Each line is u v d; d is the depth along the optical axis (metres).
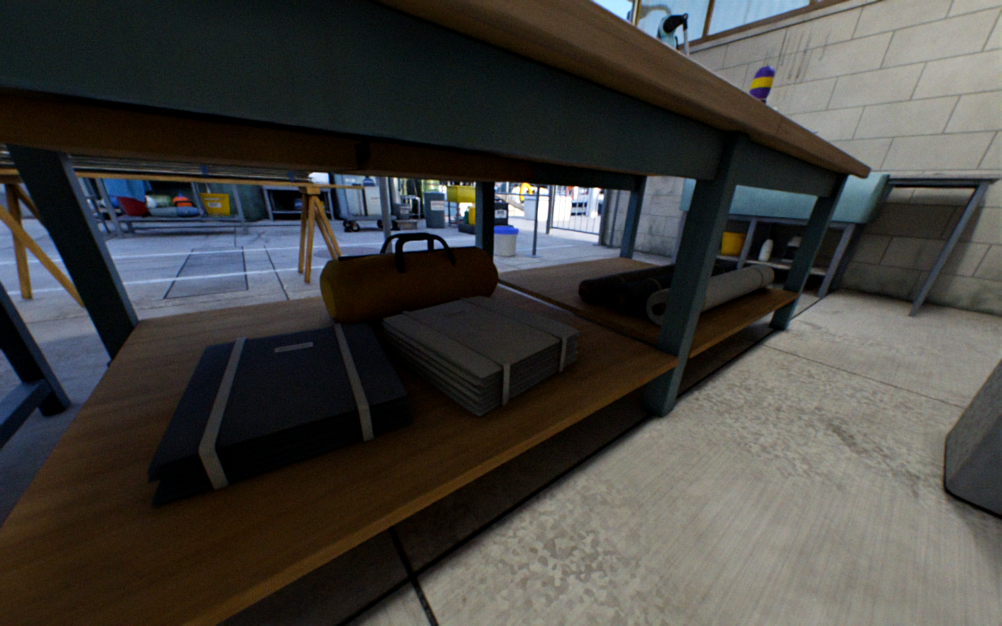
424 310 0.901
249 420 0.490
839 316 2.017
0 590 0.338
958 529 0.691
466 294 1.190
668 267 1.650
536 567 0.583
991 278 2.173
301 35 0.255
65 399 0.919
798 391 1.177
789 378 1.263
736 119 0.556
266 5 0.238
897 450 0.910
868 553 0.634
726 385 1.193
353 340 0.757
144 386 0.674
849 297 2.461
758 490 0.762
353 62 0.280
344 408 0.530
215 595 0.342
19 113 0.523
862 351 1.535
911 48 2.233
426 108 0.327
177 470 0.433
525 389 0.714
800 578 0.585
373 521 0.425
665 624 0.513
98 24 0.199
